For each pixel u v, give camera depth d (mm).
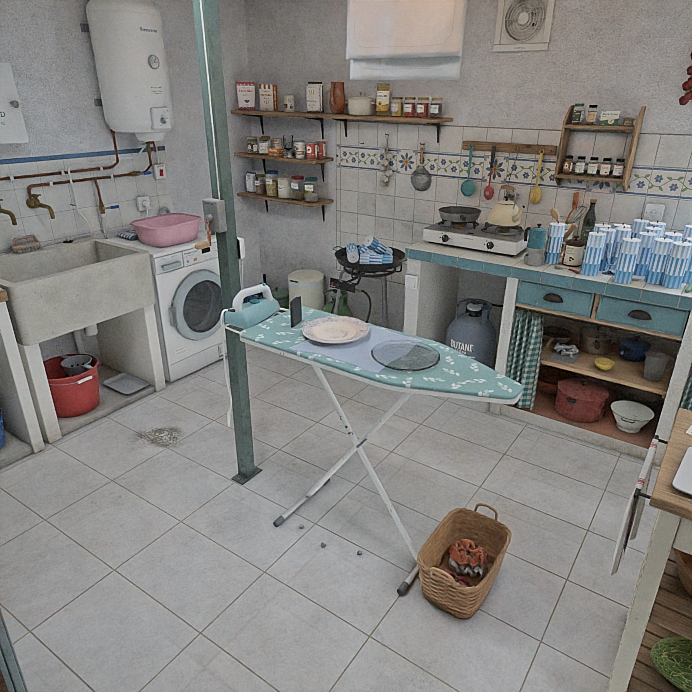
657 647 1694
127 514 2550
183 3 3685
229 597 2143
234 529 2467
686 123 2841
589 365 3109
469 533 2332
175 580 2215
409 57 1771
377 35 1813
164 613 2079
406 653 1940
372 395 3541
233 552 2347
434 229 3297
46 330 2828
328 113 3903
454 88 3425
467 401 3484
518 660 1924
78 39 3207
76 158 3342
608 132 3035
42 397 2940
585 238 3188
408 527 2486
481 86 3332
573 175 3102
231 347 2482
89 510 2573
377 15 1790
